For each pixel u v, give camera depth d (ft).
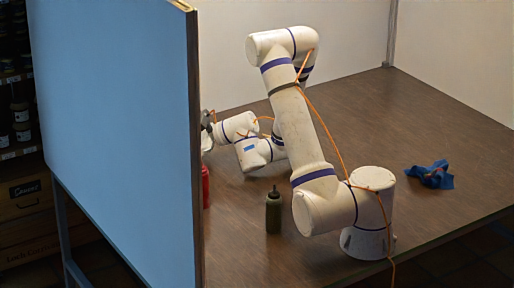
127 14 8.057
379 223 9.793
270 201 10.265
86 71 9.428
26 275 13.383
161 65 7.706
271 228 10.357
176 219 8.354
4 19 12.120
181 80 7.437
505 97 12.746
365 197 9.598
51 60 10.400
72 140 10.507
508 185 11.400
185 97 7.458
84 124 9.956
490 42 12.707
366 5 13.987
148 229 9.080
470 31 13.000
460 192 11.243
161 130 8.089
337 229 9.641
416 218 10.708
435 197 11.134
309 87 13.997
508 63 12.511
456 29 13.246
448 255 13.945
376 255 9.925
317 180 9.497
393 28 14.412
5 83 11.703
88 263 13.686
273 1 12.902
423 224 10.593
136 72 8.235
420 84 14.146
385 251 10.021
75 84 9.860
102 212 10.249
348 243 10.098
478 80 13.137
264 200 11.050
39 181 12.740
